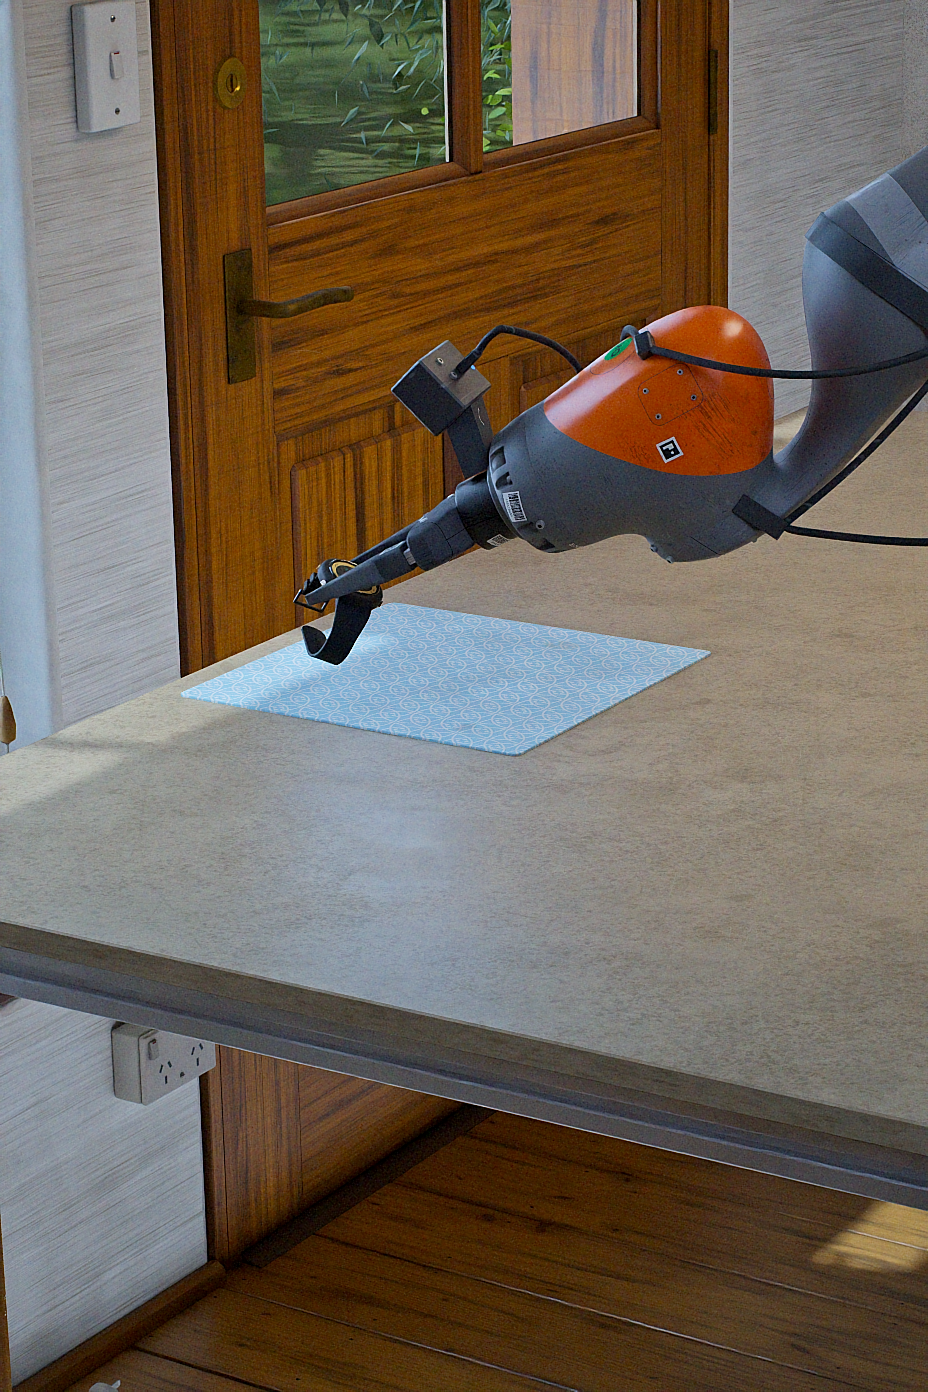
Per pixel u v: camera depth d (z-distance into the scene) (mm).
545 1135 3914
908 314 2240
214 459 3374
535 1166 3834
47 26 3065
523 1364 3395
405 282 3615
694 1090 2093
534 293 3839
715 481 2267
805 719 2767
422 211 3622
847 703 2806
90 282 3170
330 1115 3732
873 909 2352
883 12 4477
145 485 3286
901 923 2325
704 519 2287
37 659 3211
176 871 2452
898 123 4563
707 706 2806
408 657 2951
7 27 3032
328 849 2490
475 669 2912
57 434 3162
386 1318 3494
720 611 3079
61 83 3093
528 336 2351
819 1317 3476
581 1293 3537
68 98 3105
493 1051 2168
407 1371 3384
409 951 2293
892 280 2235
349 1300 3533
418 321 3647
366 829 2531
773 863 2444
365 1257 3626
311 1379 3372
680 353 2234
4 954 2387
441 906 2373
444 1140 3900
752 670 2901
